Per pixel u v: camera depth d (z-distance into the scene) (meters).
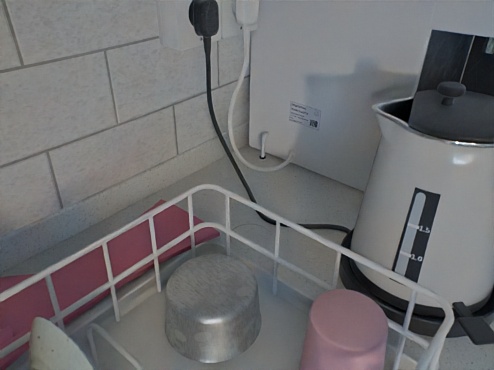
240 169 0.784
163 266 0.577
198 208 0.684
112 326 0.492
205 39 0.620
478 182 0.421
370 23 0.605
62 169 0.582
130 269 0.482
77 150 0.589
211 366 0.452
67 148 0.577
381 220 0.483
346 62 0.649
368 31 0.611
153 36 0.617
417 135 0.427
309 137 0.746
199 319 0.434
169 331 0.470
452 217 0.438
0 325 0.486
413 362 0.443
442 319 0.496
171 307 0.449
